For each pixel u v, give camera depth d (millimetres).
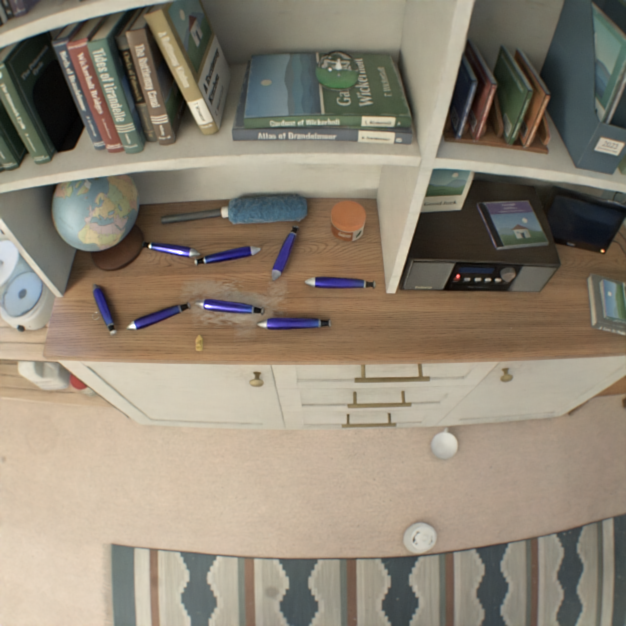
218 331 1000
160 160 665
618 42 459
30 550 1443
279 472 1635
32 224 873
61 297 1040
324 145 673
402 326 1005
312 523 1551
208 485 1609
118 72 533
